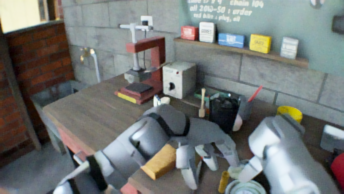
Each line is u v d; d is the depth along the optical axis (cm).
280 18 66.2
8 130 149.3
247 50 72.5
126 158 27.9
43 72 165.3
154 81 99.0
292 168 18.2
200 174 50.0
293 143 20.6
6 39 123.4
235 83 91.3
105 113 76.7
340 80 61.6
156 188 46.3
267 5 67.1
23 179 141.2
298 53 67.2
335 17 49.5
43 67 164.0
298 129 24.9
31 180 141.5
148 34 111.5
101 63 152.4
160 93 90.2
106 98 87.8
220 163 53.1
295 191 16.5
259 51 71.2
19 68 145.7
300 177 16.7
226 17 79.3
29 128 160.9
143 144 29.7
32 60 153.7
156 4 99.9
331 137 56.6
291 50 63.6
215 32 82.5
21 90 152.4
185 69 81.5
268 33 71.5
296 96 75.6
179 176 49.6
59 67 177.5
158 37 88.3
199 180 48.2
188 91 88.3
